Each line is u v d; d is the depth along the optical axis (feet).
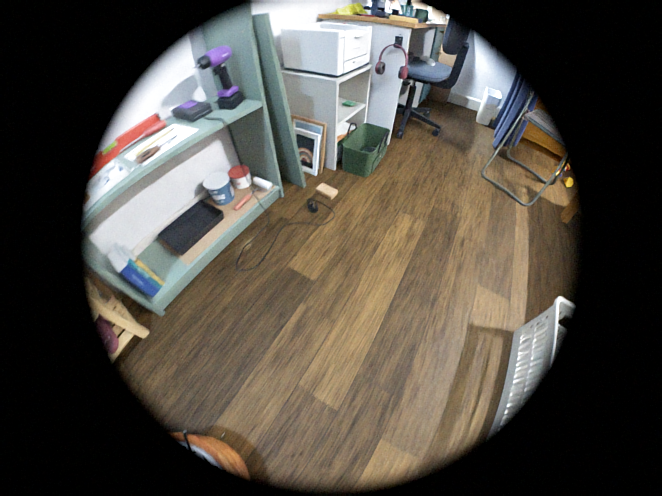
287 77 3.491
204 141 3.163
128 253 2.189
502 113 5.478
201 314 2.653
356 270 3.068
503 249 3.311
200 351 2.387
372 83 4.262
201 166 3.309
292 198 3.935
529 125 4.984
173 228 3.058
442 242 3.381
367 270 3.070
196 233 3.043
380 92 4.313
